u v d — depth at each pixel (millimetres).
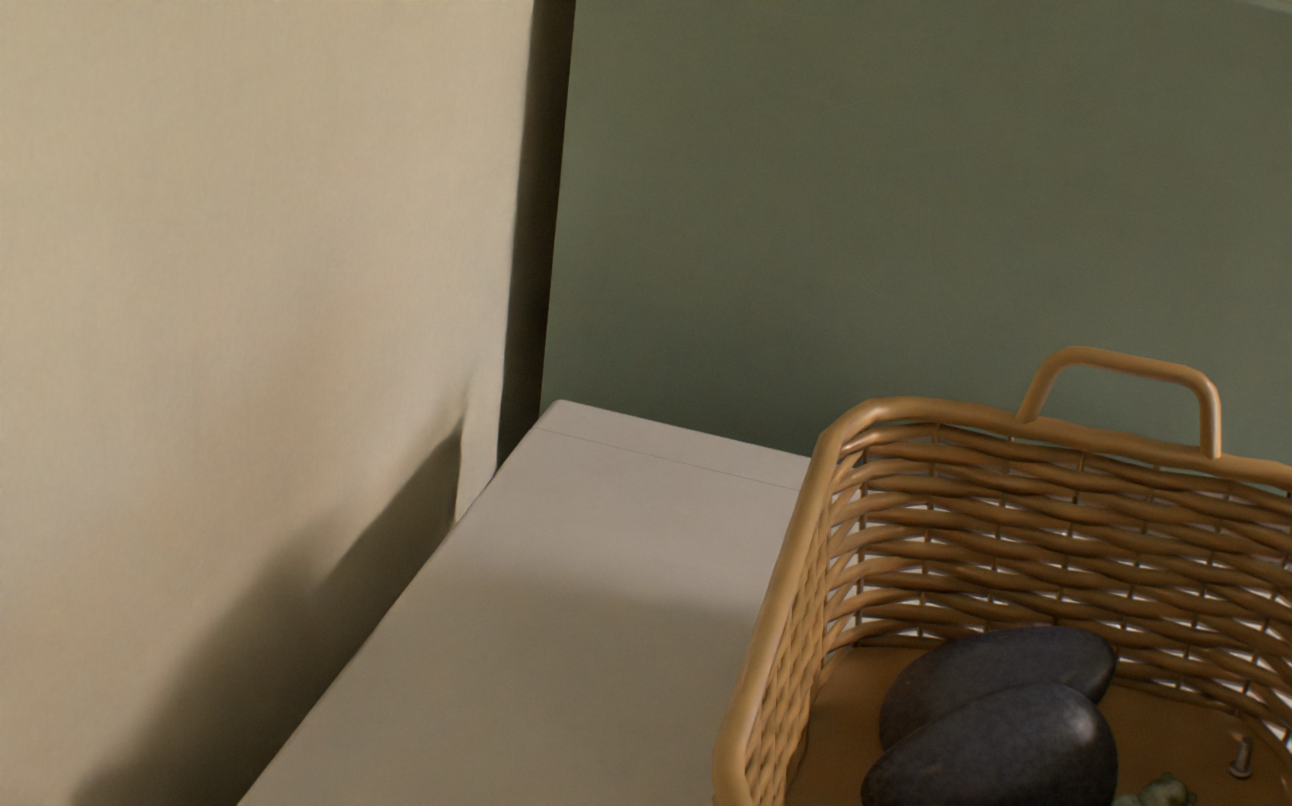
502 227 1110
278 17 777
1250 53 968
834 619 882
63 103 638
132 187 695
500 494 997
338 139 862
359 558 1006
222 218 770
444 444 1097
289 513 903
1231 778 840
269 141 795
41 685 710
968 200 1043
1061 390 1071
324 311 891
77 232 665
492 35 1022
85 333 686
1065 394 1072
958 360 1082
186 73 714
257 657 904
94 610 738
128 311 713
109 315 700
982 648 826
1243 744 831
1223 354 1036
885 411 859
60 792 741
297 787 787
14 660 687
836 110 1044
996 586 887
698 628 911
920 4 1007
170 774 837
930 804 764
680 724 848
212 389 796
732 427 1140
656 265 1112
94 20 644
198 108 730
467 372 1108
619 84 1074
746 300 1105
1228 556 861
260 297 821
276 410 863
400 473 1038
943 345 1081
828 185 1063
